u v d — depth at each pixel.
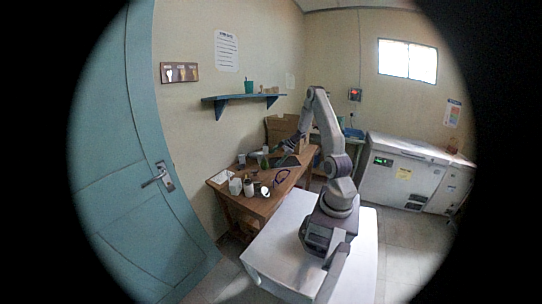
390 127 1.521
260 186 0.742
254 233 0.923
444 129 0.969
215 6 0.506
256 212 0.563
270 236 0.507
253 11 0.756
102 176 0.238
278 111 1.462
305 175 2.129
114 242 0.241
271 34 1.031
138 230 0.352
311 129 1.839
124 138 0.309
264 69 1.085
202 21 0.494
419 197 0.959
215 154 0.843
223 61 0.714
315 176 2.086
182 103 0.577
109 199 0.254
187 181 0.685
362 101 1.649
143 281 0.300
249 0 0.678
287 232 0.523
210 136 0.782
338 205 0.347
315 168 2.009
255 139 1.200
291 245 0.461
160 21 0.324
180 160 0.630
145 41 0.269
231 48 0.729
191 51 0.522
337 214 0.346
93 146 0.206
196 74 0.559
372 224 0.488
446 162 0.689
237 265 0.854
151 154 0.412
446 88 0.785
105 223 0.223
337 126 0.393
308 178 1.431
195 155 0.711
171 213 0.515
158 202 0.454
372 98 1.546
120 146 0.298
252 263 0.390
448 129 0.922
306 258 0.400
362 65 1.444
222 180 0.793
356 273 0.303
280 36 1.163
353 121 1.836
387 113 1.486
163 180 0.465
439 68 0.759
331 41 1.528
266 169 0.915
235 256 0.931
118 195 0.288
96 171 0.218
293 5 1.219
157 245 0.427
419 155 0.889
